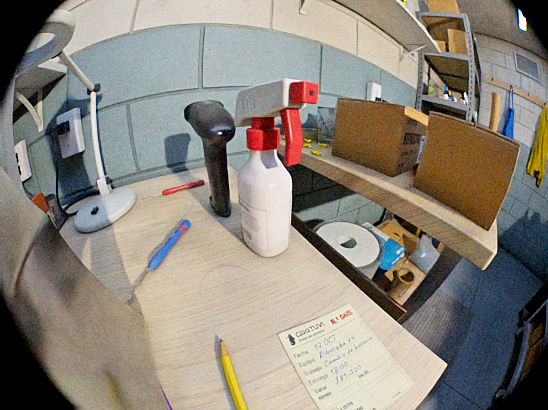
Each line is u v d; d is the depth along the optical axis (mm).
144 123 351
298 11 386
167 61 307
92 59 172
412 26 422
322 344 118
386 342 112
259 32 381
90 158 289
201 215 280
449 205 188
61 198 253
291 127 132
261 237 191
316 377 91
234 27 342
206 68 371
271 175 167
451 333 558
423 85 946
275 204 175
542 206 508
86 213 214
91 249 170
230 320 136
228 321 134
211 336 118
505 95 687
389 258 764
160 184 383
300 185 725
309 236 459
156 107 351
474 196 151
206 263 194
